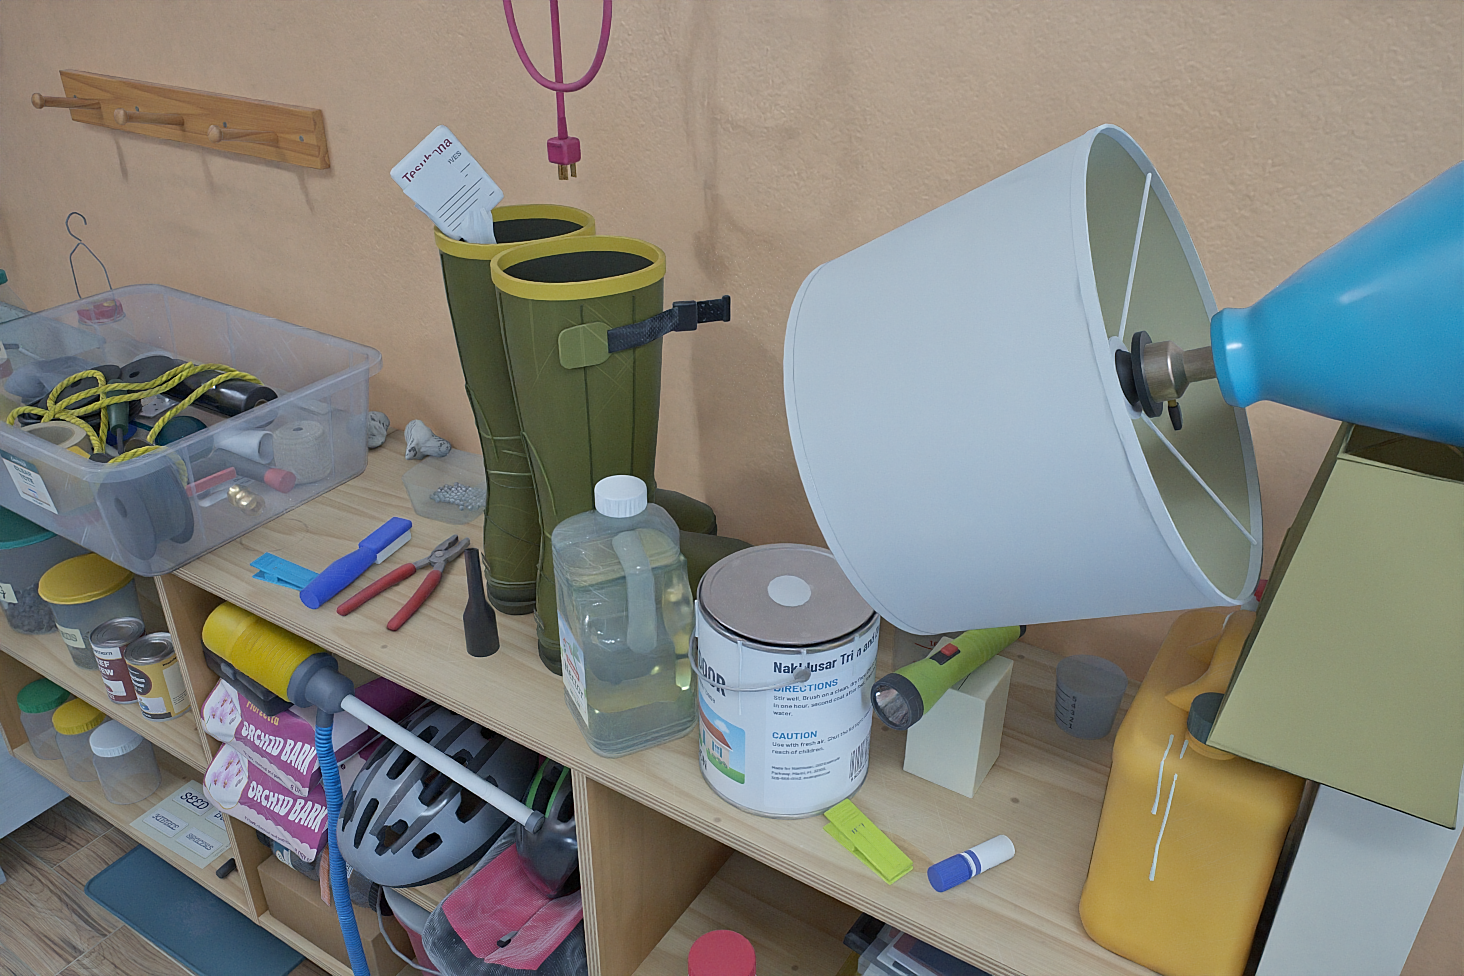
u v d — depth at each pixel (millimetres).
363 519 1533
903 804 1076
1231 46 945
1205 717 818
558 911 1356
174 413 1624
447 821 1403
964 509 713
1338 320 672
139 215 1924
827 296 794
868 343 743
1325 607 705
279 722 1488
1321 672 710
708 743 1072
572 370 1053
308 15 1513
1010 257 686
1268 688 727
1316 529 703
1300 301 695
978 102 1077
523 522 1287
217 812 1973
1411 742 689
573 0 1277
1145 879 877
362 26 1468
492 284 1130
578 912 1310
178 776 2053
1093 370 641
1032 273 671
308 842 1496
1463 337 620
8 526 1869
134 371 1702
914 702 981
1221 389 739
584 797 1152
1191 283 902
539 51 1331
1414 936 771
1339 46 904
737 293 1319
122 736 1958
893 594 789
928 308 717
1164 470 920
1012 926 954
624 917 1292
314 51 1534
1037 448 671
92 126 1892
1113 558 690
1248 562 822
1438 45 869
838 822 1030
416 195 1101
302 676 1391
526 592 1334
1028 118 1058
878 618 1016
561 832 1289
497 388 1194
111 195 1945
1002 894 983
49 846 2360
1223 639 854
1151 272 908
